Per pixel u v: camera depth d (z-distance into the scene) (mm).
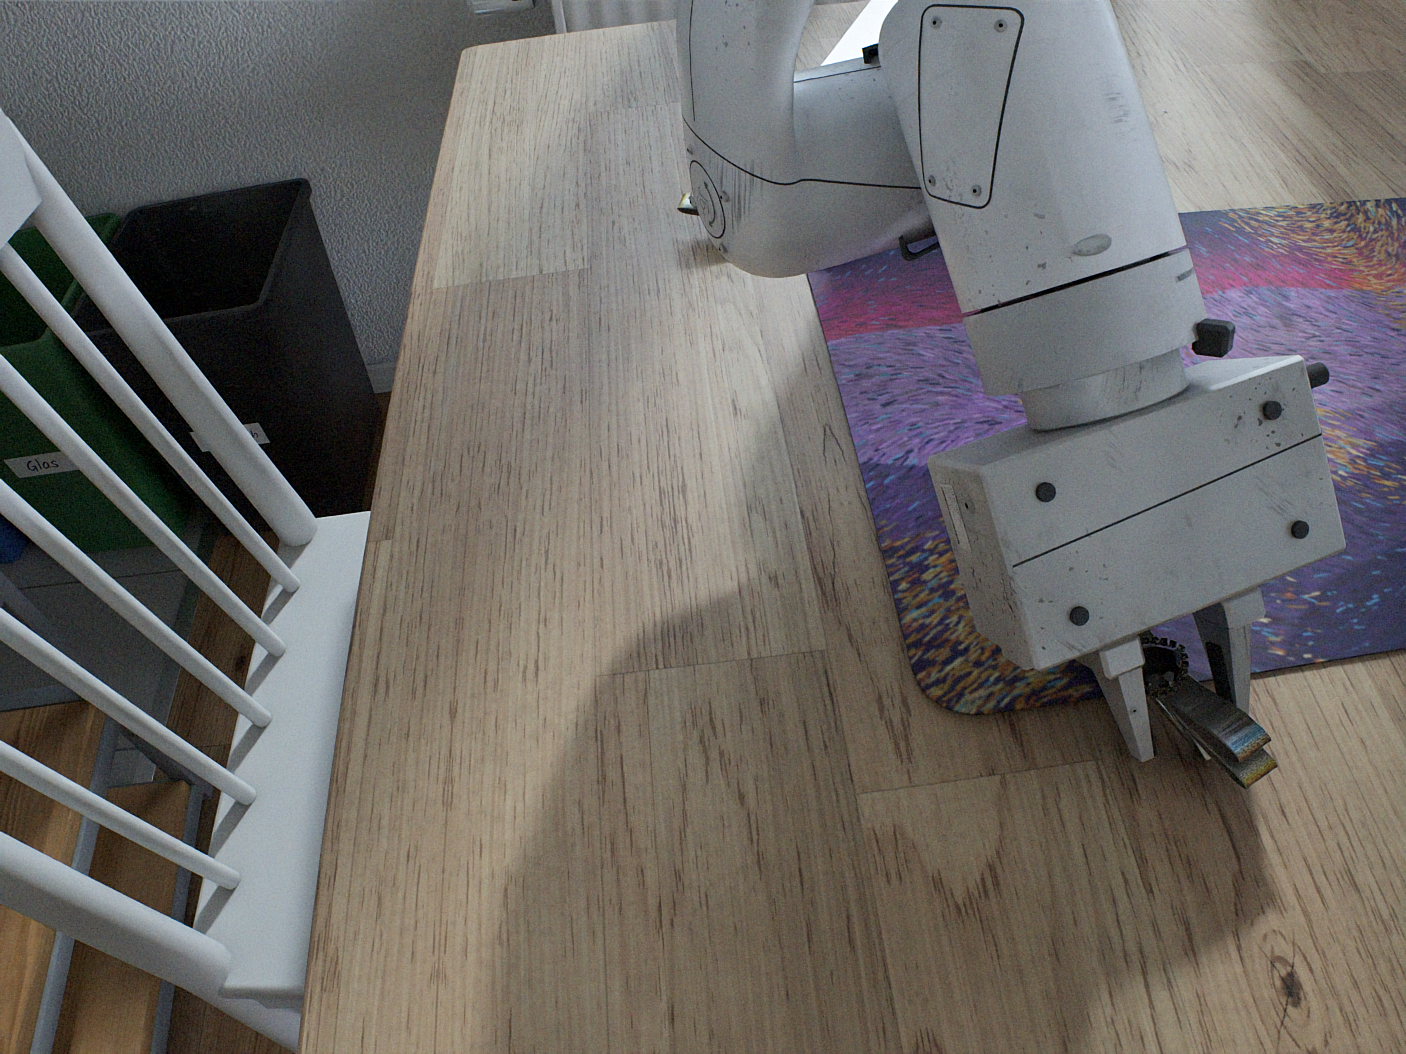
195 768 620
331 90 1237
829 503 430
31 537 529
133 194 1315
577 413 480
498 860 337
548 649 393
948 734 355
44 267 1349
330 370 1363
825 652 382
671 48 742
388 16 1171
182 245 1351
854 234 351
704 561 415
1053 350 288
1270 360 303
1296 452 298
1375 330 473
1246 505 298
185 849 585
